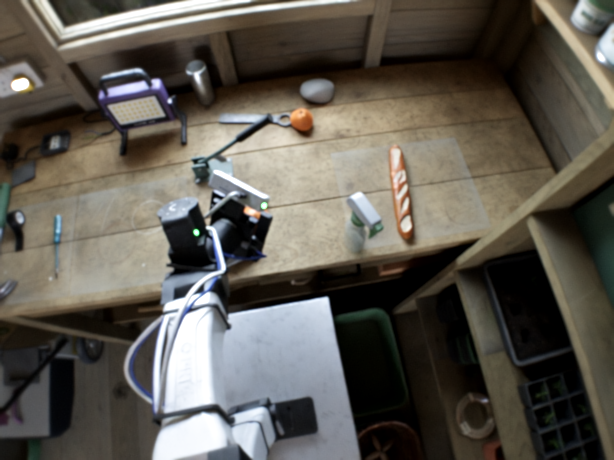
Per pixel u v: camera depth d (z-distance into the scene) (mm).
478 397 984
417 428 1328
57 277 735
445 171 842
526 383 694
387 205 805
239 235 538
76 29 740
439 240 771
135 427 1362
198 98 905
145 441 1341
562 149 855
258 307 1567
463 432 943
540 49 853
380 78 965
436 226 784
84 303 721
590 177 416
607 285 454
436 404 1309
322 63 999
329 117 908
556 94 835
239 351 690
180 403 287
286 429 624
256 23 793
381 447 1277
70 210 808
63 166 860
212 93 906
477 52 1014
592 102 683
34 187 836
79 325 1072
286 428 624
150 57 867
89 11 1326
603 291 459
